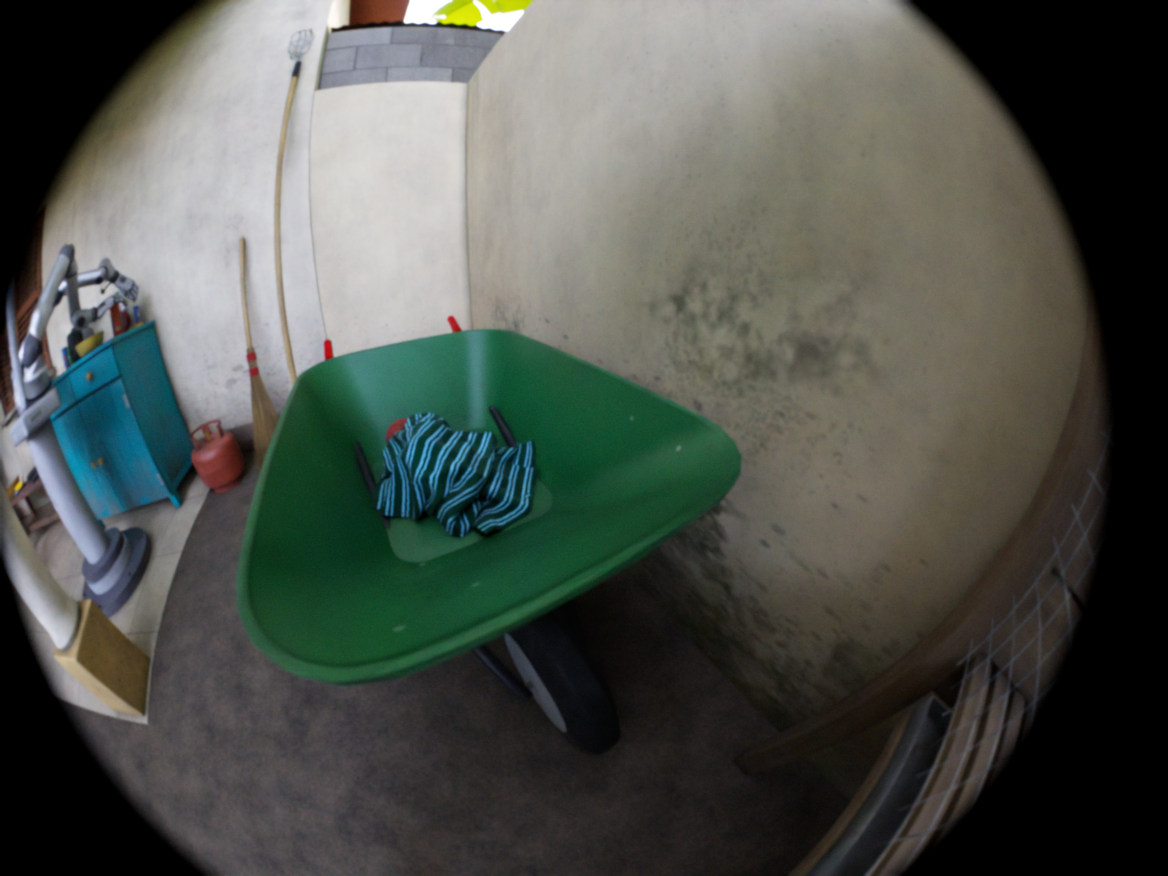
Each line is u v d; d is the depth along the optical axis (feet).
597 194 2.012
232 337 3.597
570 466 2.197
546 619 1.412
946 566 0.624
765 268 1.201
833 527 1.158
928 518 0.725
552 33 1.581
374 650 0.596
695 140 1.210
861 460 1.005
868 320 0.857
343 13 2.037
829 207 0.824
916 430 0.761
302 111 2.461
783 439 1.353
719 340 1.558
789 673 1.389
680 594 2.280
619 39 1.171
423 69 3.149
